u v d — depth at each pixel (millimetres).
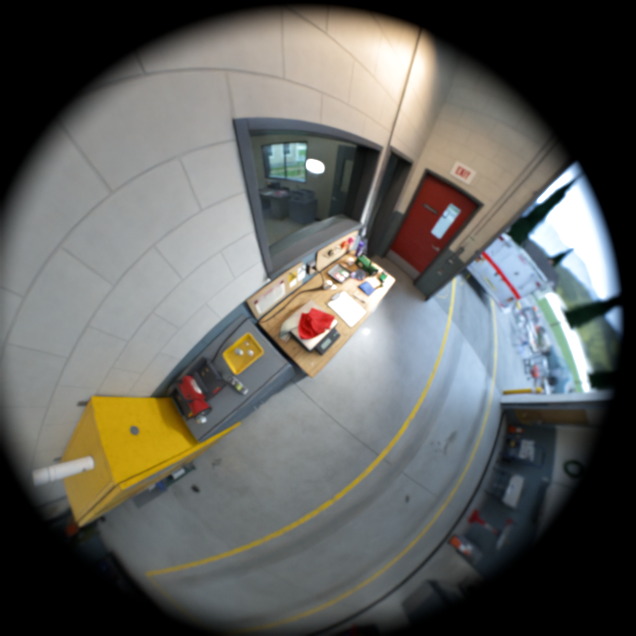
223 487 1116
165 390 731
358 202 980
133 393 466
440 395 1609
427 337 2038
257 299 953
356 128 274
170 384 752
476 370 1679
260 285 903
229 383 783
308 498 1110
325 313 1124
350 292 1284
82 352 160
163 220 242
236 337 894
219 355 847
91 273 131
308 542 669
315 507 1028
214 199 318
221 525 736
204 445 726
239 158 243
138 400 488
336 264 1419
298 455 1430
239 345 870
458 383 1640
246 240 571
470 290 2630
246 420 1616
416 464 1174
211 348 864
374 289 1301
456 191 728
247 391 769
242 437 1511
